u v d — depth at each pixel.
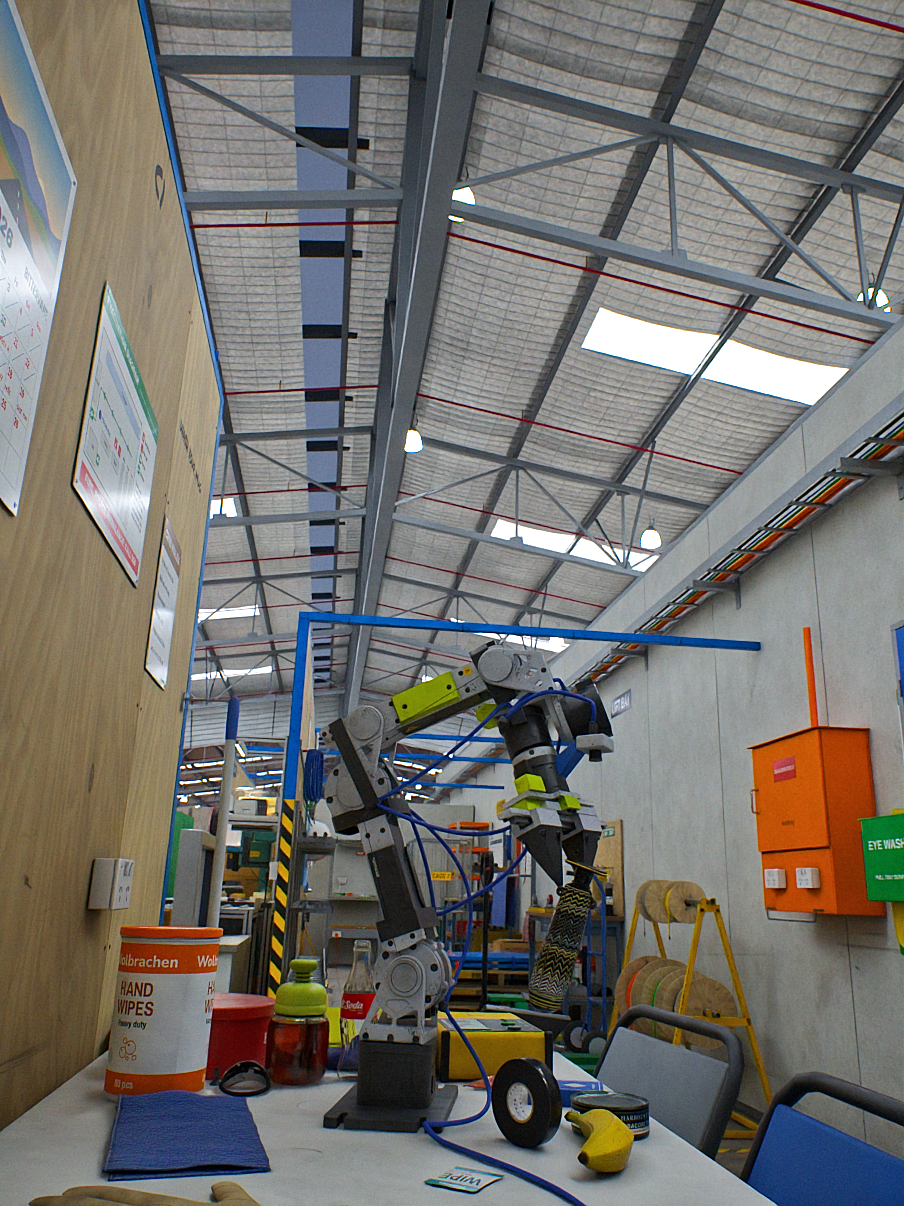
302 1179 0.816
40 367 1.009
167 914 4.143
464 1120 1.007
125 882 1.454
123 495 1.420
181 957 1.118
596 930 6.537
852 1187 0.910
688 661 5.677
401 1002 1.084
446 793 16.253
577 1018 7.358
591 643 7.887
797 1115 1.057
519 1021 1.393
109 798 1.482
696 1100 1.376
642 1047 1.603
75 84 1.073
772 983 4.357
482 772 13.064
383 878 1.133
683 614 5.696
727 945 4.286
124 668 1.524
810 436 4.356
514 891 8.853
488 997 5.386
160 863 1.986
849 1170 0.927
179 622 2.014
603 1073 1.675
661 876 5.880
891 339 3.747
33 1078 1.177
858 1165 0.919
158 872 1.969
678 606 5.525
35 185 0.956
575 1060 5.470
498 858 11.119
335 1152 0.903
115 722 1.487
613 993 6.665
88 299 1.182
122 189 1.307
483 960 5.440
